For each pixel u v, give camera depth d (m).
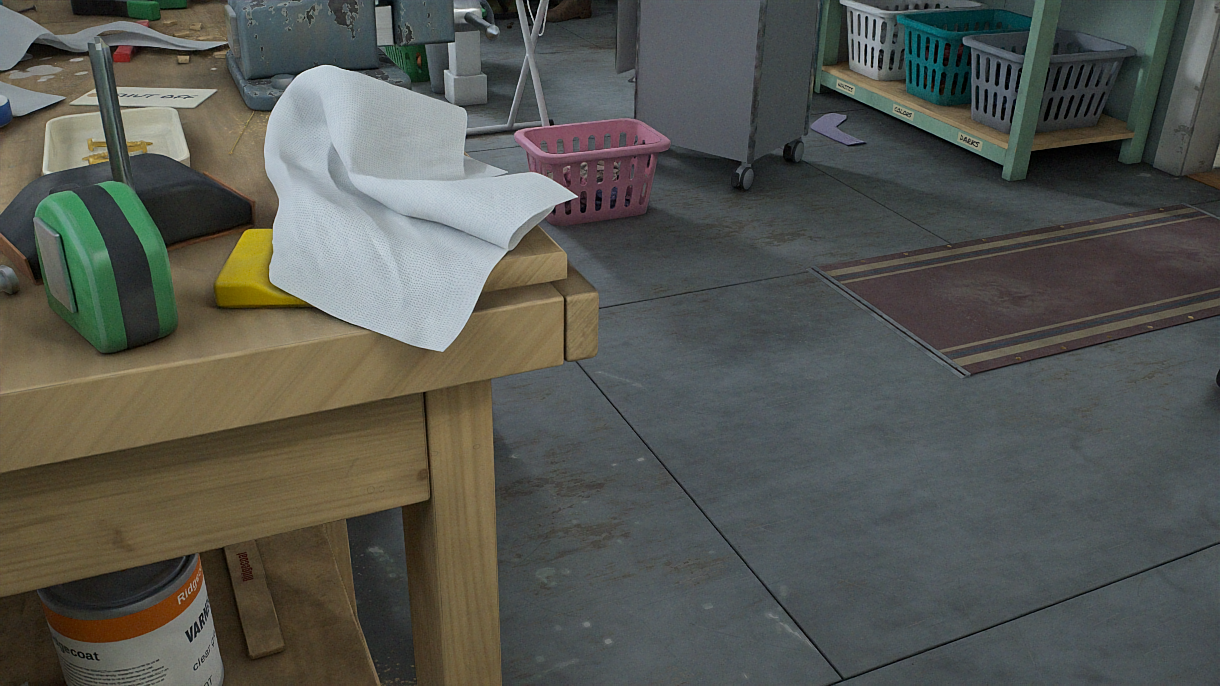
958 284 2.727
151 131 0.752
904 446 2.068
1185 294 2.715
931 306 2.608
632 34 3.454
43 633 0.845
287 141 0.631
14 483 0.498
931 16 3.916
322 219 0.551
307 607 0.884
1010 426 2.141
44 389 0.455
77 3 1.107
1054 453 2.059
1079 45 3.716
